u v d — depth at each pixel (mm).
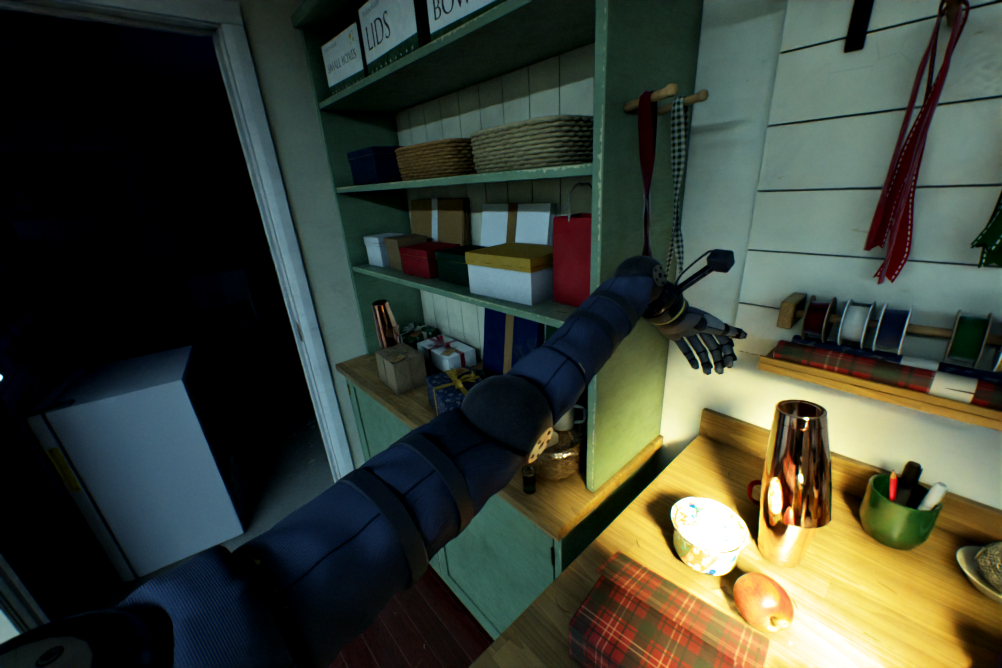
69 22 2040
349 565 234
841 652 528
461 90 1251
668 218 834
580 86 950
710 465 873
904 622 556
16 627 1174
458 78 1113
